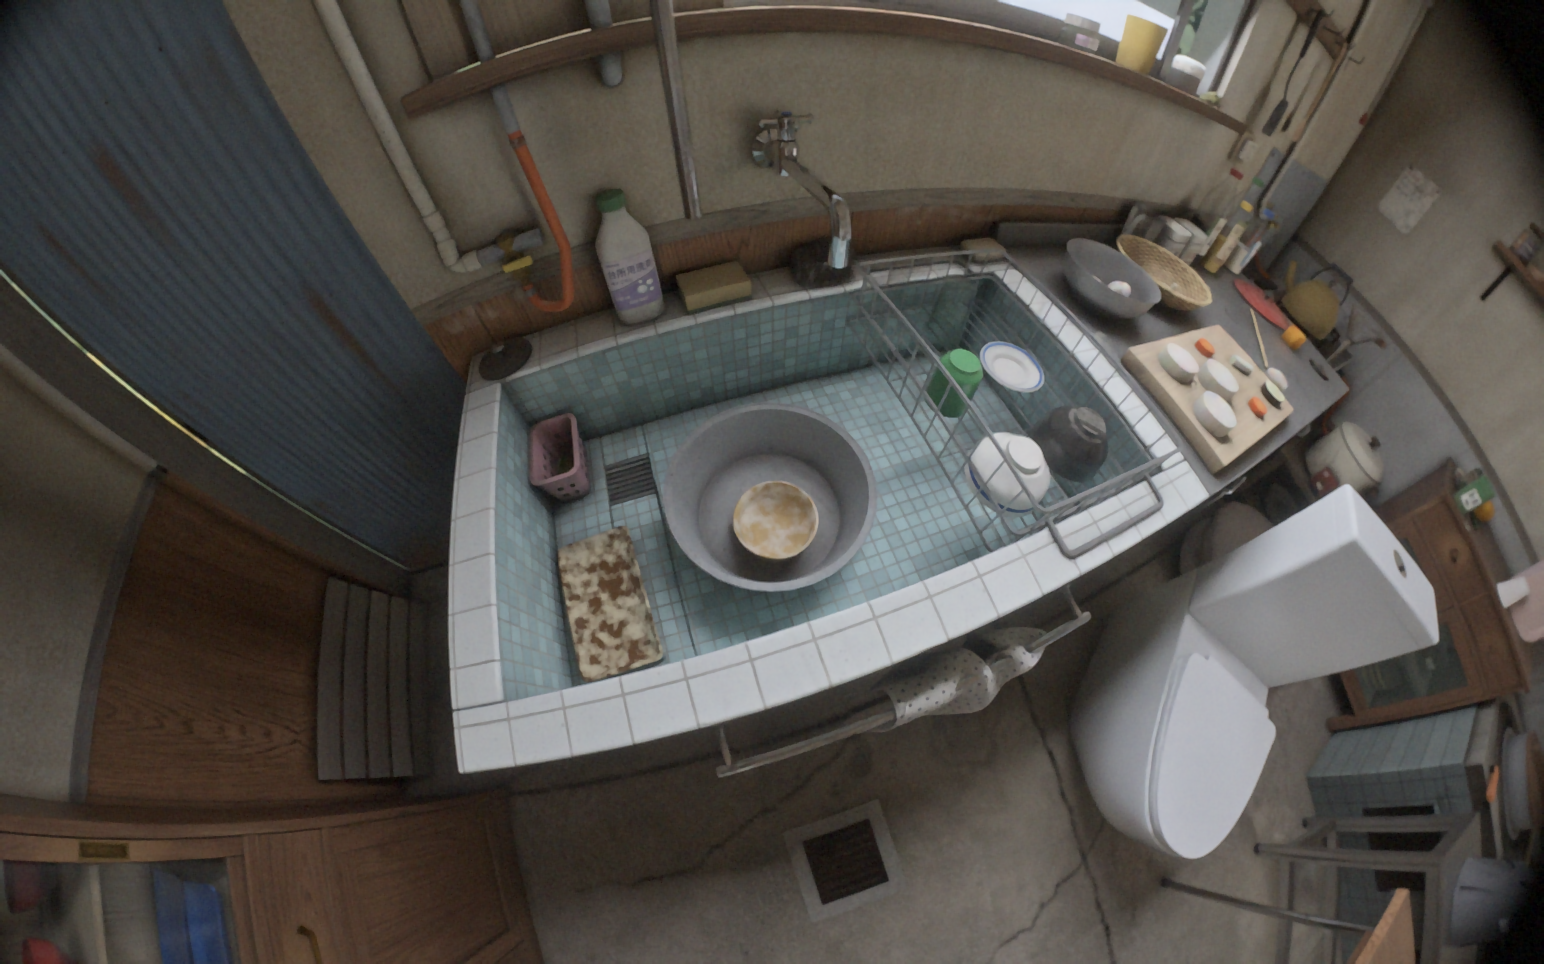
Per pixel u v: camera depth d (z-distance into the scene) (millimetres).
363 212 357
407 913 461
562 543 635
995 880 747
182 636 456
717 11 262
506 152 376
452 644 376
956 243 663
